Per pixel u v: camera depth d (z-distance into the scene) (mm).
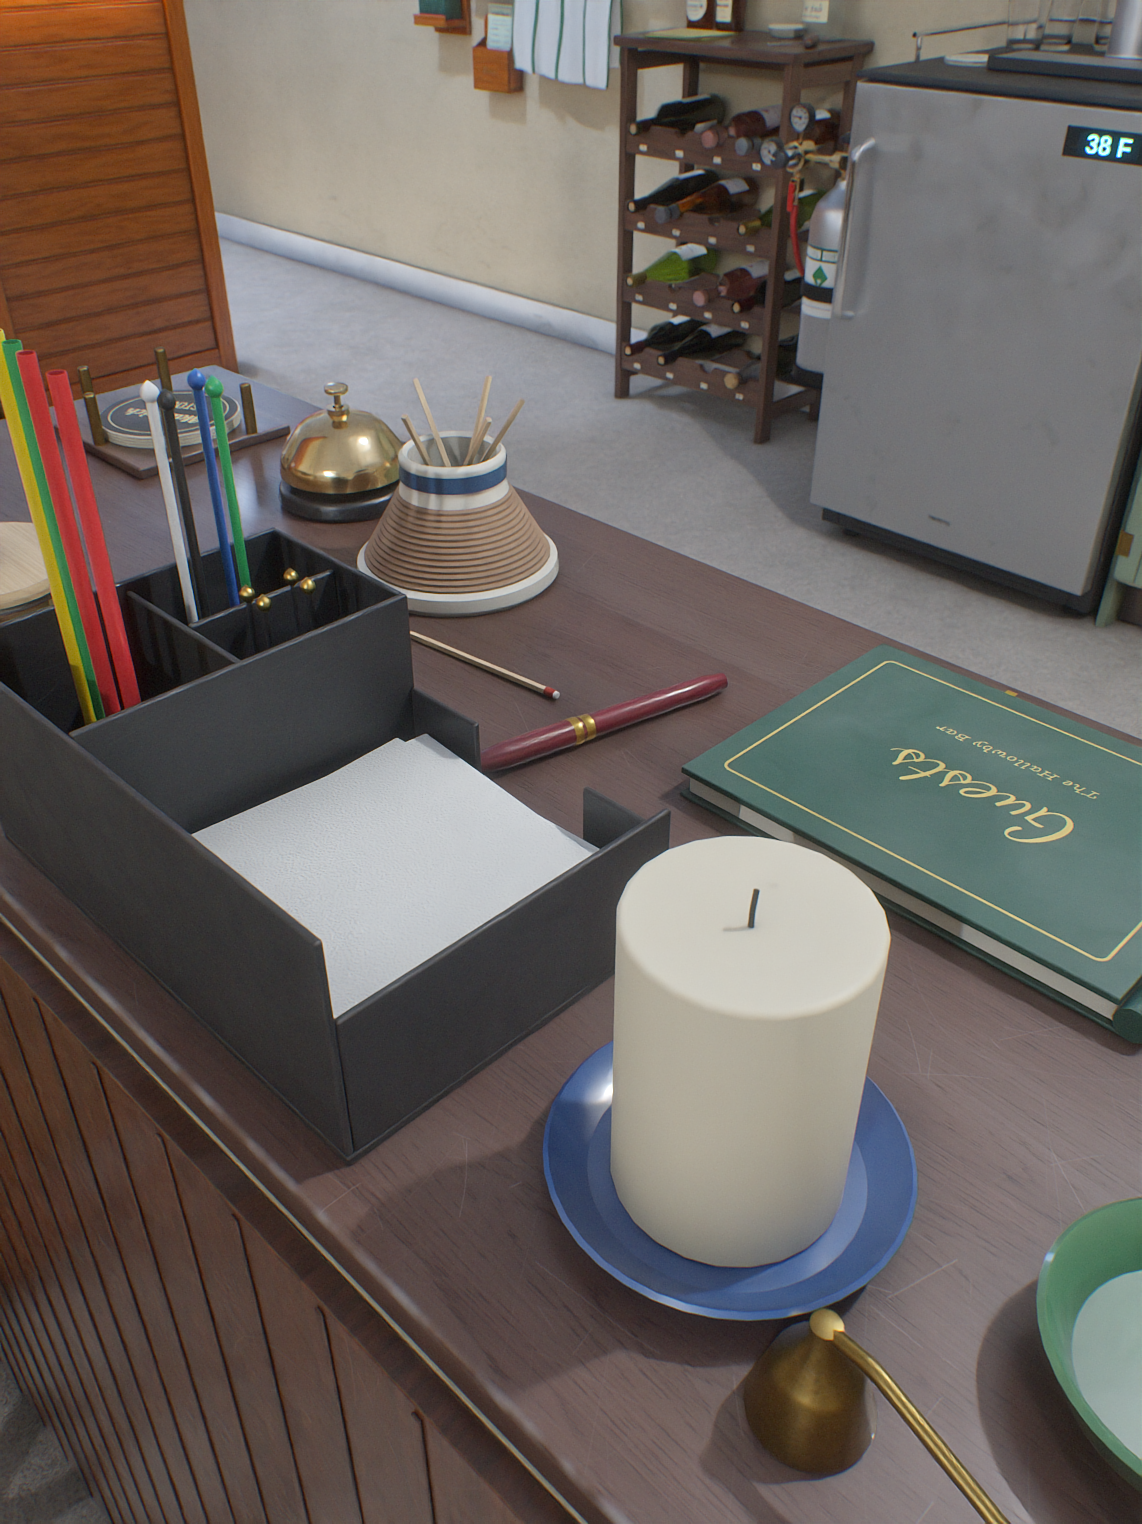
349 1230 378
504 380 3645
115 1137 480
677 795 554
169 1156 438
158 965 451
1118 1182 391
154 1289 553
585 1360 345
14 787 490
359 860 463
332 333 4017
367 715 520
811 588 2589
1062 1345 331
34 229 3137
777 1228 351
